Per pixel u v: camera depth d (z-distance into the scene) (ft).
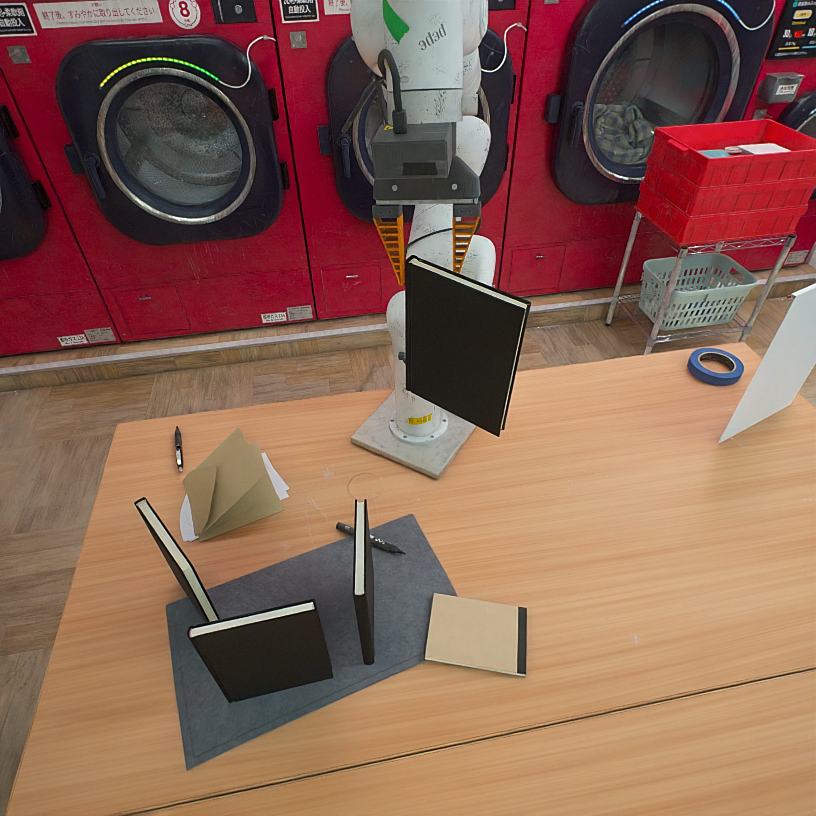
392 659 2.718
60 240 7.318
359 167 7.159
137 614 2.922
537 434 3.848
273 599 2.963
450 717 2.530
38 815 2.283
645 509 3.365
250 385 8.282
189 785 2.352
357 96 6.601
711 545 3.172
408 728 2.499
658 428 3.872
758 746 2.424
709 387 4.183
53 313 7.973
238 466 3.362
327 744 2.457
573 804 2.281
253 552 3.188
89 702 2.603
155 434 3.910
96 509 3.434
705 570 3.056
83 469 7.104
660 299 7.939
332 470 3.636
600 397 4.120
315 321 8.923
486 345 2.093
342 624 2.853
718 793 2.300
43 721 2.546
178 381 8.379
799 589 2.964
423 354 2.350
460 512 3.371
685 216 6.858
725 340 8.915
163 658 2.749
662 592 2.964
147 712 2.567
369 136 8.946
